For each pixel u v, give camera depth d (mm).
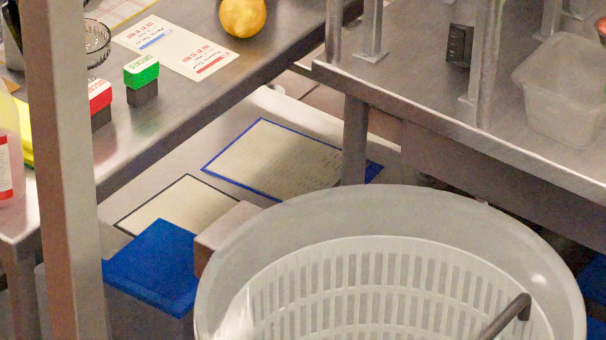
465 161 2532
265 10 2591
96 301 2212
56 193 2064
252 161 3410
